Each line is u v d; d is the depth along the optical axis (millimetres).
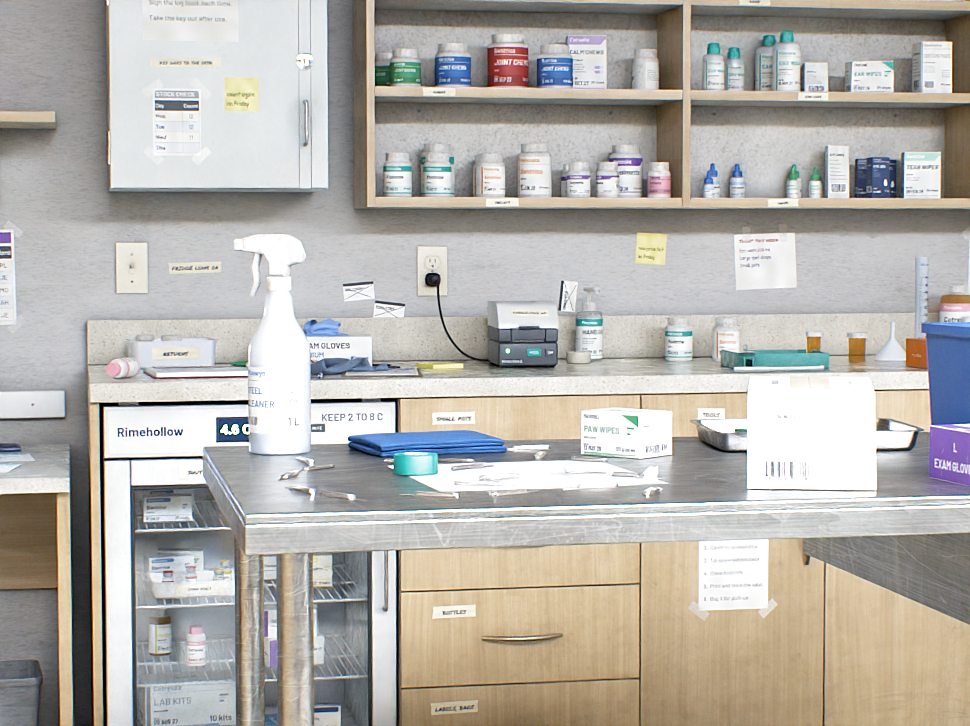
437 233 4802
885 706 4432
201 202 4694
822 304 4991
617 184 4690
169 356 4517
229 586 4169
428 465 2595
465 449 2869
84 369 4666
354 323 4753
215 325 4693
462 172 4796
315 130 4458
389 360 4774
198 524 4150
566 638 4288
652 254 4902
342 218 4757
